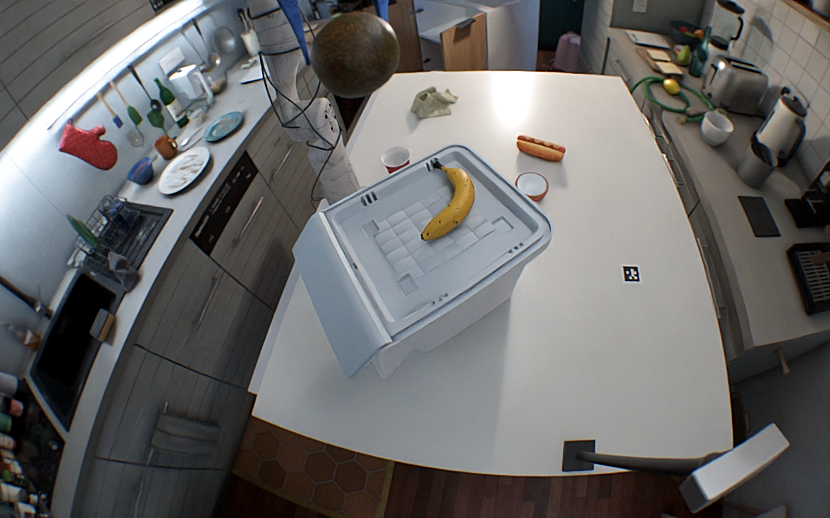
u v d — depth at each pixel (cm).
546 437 45.8
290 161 159.0
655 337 53.2
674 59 122.4
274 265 147.3
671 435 38.9
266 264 141.2
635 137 93.0
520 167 91.6
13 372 48.9
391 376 58.7
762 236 57.9
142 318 73.0
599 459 32.1
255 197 133.4
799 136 57.3
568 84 117.6
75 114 88.9
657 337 53.0
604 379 50.6
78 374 72.1
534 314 63.0
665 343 51.7
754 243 57.8
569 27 288.7
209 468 86.2
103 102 98.6
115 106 109.3
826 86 50.8
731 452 10.9
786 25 64.9
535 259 71.6
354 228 55.6
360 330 41.5
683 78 110.8
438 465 45.6
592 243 71.5
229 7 173.4
